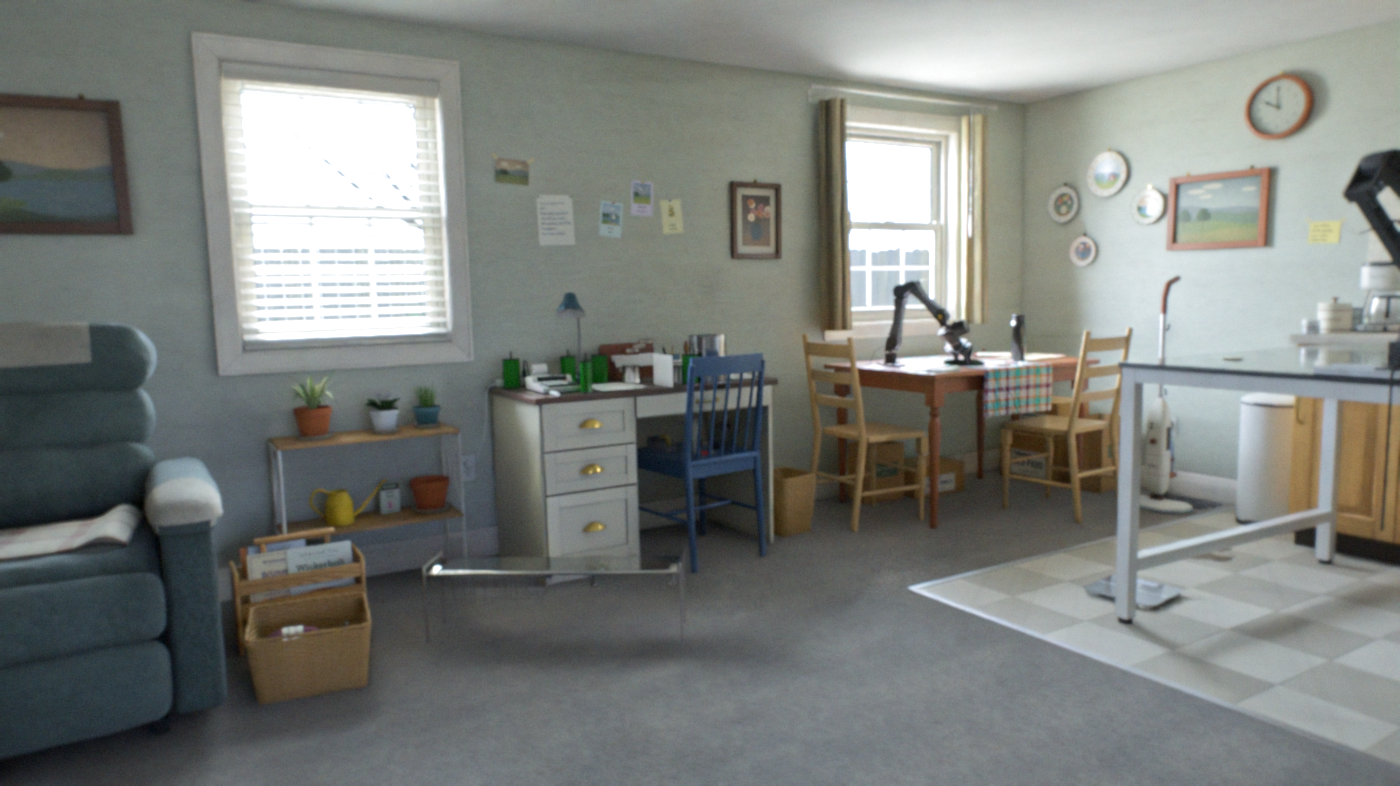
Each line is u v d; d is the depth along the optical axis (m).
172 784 2.170
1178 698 2.503
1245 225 4.518
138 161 3.245
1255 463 4.168
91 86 3.155
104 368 2.803
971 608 3.230
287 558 3.060
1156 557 3.092
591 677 2.725
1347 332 3.777
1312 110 4.230
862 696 2.558
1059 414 5.171
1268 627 3.002
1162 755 2.204
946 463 5.028
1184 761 2.174
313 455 3.632
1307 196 4.276
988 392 4.336
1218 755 2.198
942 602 3.307
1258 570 3.593
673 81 4.318
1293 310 4.366
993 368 4.348
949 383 4.285
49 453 2.715
